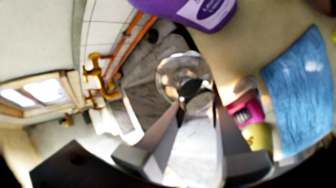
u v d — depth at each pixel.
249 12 0.152
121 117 0.983
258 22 0.144
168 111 0.083
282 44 0.115
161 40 0.355
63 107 0.844
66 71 0.337
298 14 0.069
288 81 0.107
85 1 0.155
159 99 0.747
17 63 0.105
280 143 0.106
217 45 0.216
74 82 0.453
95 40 0.292
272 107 0.139
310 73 0.064
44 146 0.747
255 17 0.146
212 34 0.219
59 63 0.277
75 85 0.493
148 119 0.627
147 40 0.402
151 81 0.770
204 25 0.151
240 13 0.166
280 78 0.119
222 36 0.204
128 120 1.013
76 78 0.429
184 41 0.296
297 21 0.076
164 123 0.066
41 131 0.864
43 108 0.633
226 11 0.140
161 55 0.379
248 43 0.168
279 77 0.120
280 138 0.110
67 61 0.301
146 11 0.088
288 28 0.098
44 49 0.179
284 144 0.092
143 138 0.053
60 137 1.147
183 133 0.539
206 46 0.234
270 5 0.114
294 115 0.090
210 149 0.300
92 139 1.625
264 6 0.125
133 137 0.798
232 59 0.198
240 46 0.181
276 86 0.126
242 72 0.186
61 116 1.313
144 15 0.301
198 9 0.104
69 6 0.145
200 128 0.502
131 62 0.504
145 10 0.086
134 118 0.594
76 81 0.457
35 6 0.075
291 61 0.099
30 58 0.150
